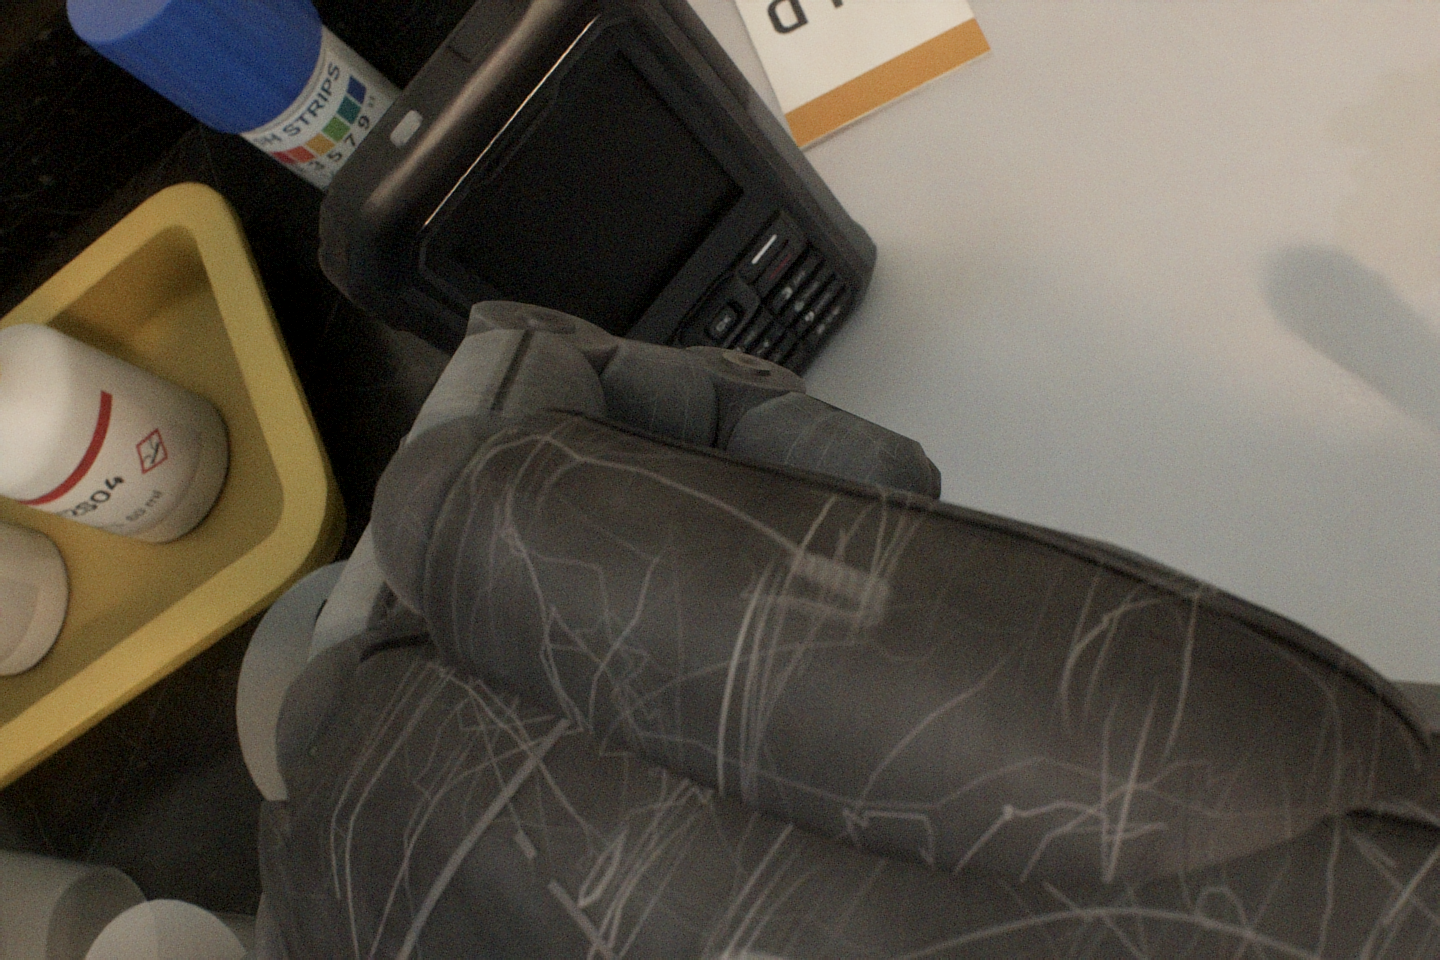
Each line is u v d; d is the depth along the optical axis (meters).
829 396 0.313
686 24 0.218
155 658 0.328
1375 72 0.285
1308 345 0.279
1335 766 0.067
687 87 0.226
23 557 0.363
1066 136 0.306
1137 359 0.291
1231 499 0.278
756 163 0.250
